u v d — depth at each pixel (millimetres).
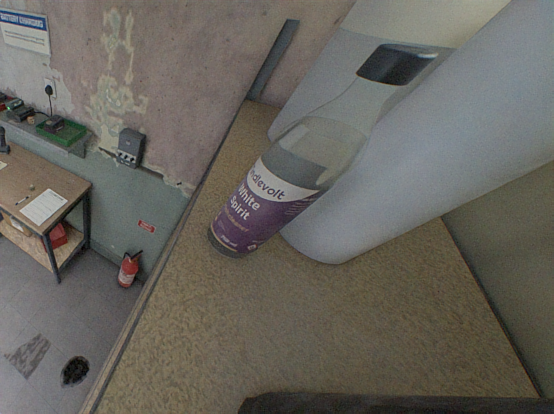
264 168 230
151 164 1169
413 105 213
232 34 674
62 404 1477
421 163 210
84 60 1026
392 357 247
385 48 150
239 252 304
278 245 344
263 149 528
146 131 1063
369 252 340
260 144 543
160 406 214
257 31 639
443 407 104
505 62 164
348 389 227
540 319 255
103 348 1699
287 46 622
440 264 330
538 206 299
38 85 1306
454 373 239
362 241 277
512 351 255
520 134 169
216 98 804
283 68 654
